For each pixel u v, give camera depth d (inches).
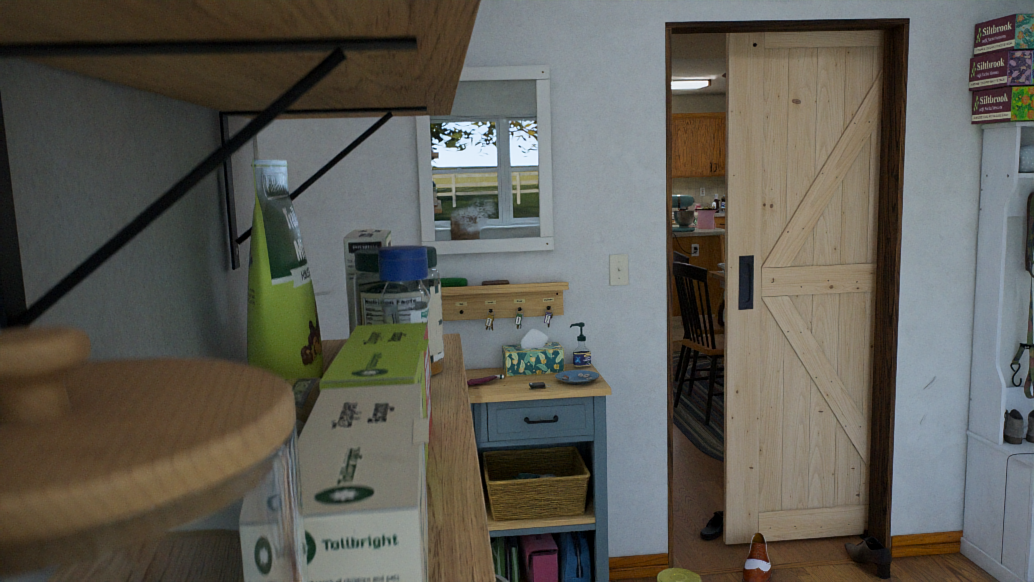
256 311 31.07
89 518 6.24
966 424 128.13
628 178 117.39
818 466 134.94
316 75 17.57
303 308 32.74
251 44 17.05
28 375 7.61
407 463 15.07
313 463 15.22
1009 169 115.93
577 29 113.71
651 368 121.81
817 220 128.42
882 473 129.45
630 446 123.25
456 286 114.15
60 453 6.90
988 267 121.33
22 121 19.30
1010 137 115.44
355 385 21.26
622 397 122.02
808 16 116.57
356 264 35.69
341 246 114.84
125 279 25.16
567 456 120.60
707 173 421.81
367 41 17.26
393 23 15.73
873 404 131.22
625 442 123.08
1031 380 124.72
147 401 8.42
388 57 20.45
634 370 121.60
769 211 127.92
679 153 418.94
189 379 9.28
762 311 130.16
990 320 121.42
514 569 112.33
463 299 116.83
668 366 121.84
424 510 17.61
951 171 121.95
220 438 7.17
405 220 115.18
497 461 119.79
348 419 17.86
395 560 13.23
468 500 22.42
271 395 8.50
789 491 135.08
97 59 19.21
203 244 33.65
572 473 120.35
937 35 118.78
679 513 148.49
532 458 120.18
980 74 117.51
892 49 121.20
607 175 117.04
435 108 38.23
